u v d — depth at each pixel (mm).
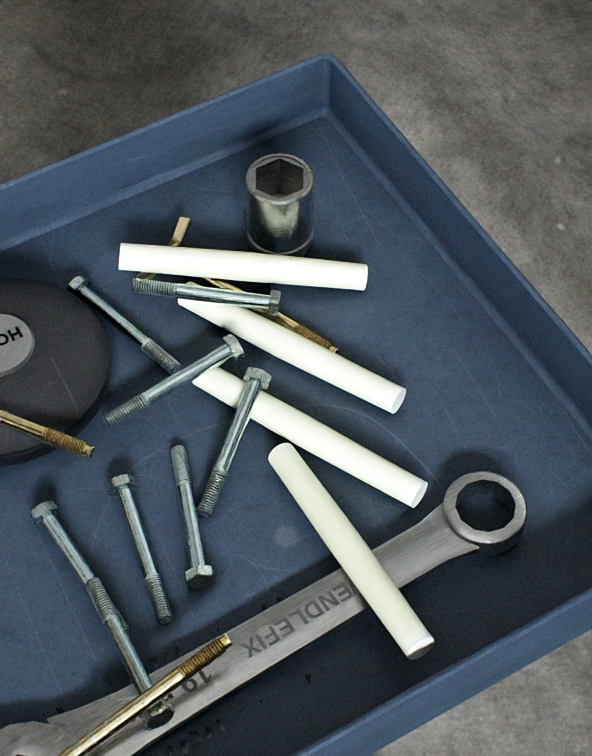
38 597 536
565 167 1541
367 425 577
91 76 1619
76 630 528
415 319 607
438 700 497
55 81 1615
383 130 631
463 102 1595
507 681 1217
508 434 575
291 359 585
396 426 577
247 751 502
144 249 596
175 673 490
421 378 590
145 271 600
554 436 574
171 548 547
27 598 535
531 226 1495
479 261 602
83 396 562
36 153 1554
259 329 589
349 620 524
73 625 529
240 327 592
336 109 666
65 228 635
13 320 572
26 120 1582
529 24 1664
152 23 1667
